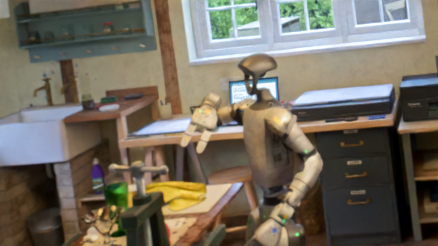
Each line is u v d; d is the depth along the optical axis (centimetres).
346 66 425.4
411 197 365.6
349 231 369.7
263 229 210.3
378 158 364.8
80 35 437.9
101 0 186.2
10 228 409.3
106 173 441.5
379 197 366.1
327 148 368.5
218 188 229.8
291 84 431.3
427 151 413.1
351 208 368.7
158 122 416.0
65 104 448.4
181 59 440.8
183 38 439.7
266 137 227.0
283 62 431.1
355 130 365.6
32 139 398.1
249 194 378.5
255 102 236.1
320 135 368.6
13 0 455.3
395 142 400.2
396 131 415.4
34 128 397.4
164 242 157.3
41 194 442.0
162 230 157.0
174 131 383.7
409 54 419.3
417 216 365.8
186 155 443.7
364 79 424.3
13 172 416.8
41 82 456.2
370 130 364.5
